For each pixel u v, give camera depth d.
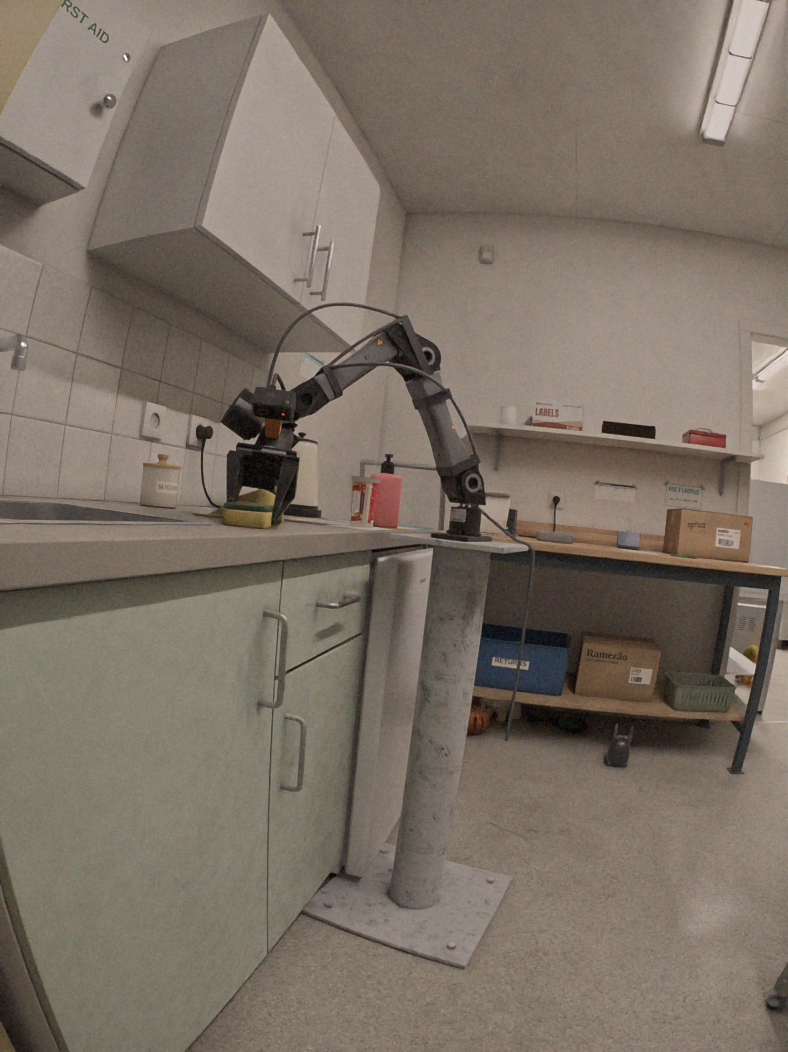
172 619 0.573
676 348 2.722
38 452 0.978
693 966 0.870
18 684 0.367
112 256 1.041
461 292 3.032
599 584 2.827
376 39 1.621
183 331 1.384
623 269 2.793
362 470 2.710
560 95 1.827
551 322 2.903
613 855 1.425
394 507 1.439
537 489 2.919
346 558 1.079
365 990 0.862
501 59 1.666
